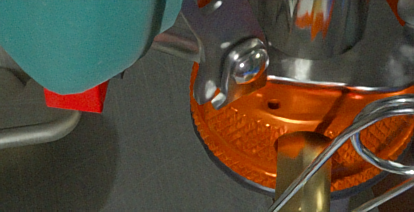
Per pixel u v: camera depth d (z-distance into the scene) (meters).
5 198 0.507
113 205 0.504
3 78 0.548
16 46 0.090
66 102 0.134
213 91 0.135
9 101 0.498
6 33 0.090
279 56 0.140
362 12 0.137
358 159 0.144
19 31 0.088
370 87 0.138
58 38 0.084
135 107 0.539
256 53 0.130
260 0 0.139
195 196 0.507
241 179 0.150
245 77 0.131
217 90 0.141
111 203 0.504
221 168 0.152
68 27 0.083
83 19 0.082
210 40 0.127
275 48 0.141
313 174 0.125
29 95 0.500
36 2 0.083
